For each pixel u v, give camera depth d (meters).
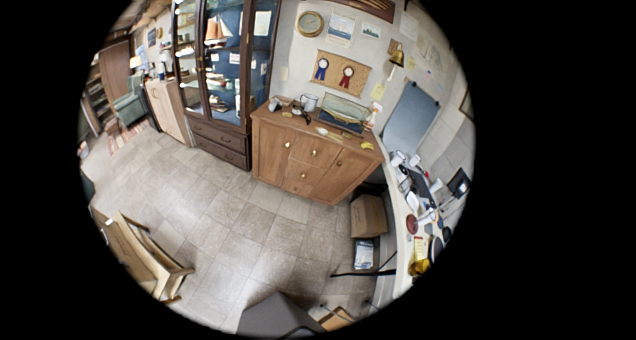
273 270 0.613
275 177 1.062
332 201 0.989
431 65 0.341
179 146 1.413
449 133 0.353
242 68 0.592
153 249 0.395
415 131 0.677
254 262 0.649
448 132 0.365
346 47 0.626
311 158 0.769
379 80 0.660
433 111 0.495
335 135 0.664
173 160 1.223
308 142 0.704
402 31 0.349
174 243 0.584
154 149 1.267
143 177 0.918
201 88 0.765
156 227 0.613
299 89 0.953
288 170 0.924
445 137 0.398
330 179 0.836
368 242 0.729
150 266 0.201
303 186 0.987
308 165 0.817
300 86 0.935
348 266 0.607
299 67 0.845
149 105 1.189
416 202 0.359
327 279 0.539
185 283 0.351
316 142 0.684
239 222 0.889
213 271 0.519
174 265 0.384
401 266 0.152
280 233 0.864
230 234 0.794
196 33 0.511
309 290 0.474
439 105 0.432
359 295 0.338
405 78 0.531
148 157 1.141
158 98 1.027
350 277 0.516
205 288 0.381
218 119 0.916
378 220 0.744
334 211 1.053
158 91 0.955
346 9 0.451
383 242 0.692
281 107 0.814
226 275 0.521
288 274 0.592
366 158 0.615
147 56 1.261
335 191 0.900
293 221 0.959
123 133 1.301
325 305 0.336
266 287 0.493
